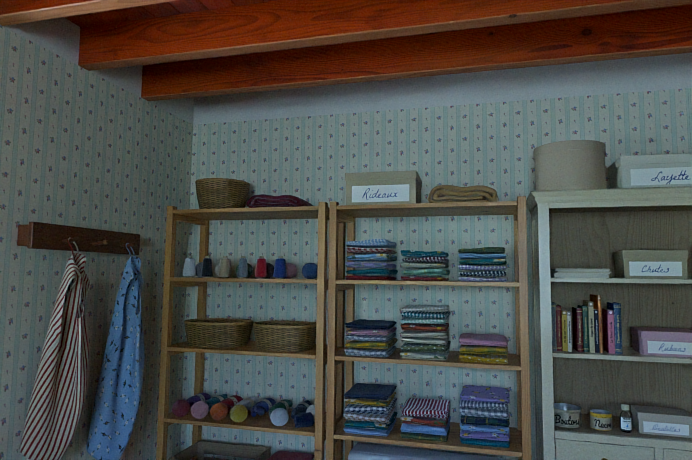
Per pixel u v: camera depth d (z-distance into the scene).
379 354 2.349
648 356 2.091
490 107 2.671
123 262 2.513
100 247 2.251
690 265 2.340
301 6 1.991
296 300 2.851
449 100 2.730
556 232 2.502
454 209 2.389
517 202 2.222
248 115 3.036
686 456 1.985
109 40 2.217
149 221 2.712
